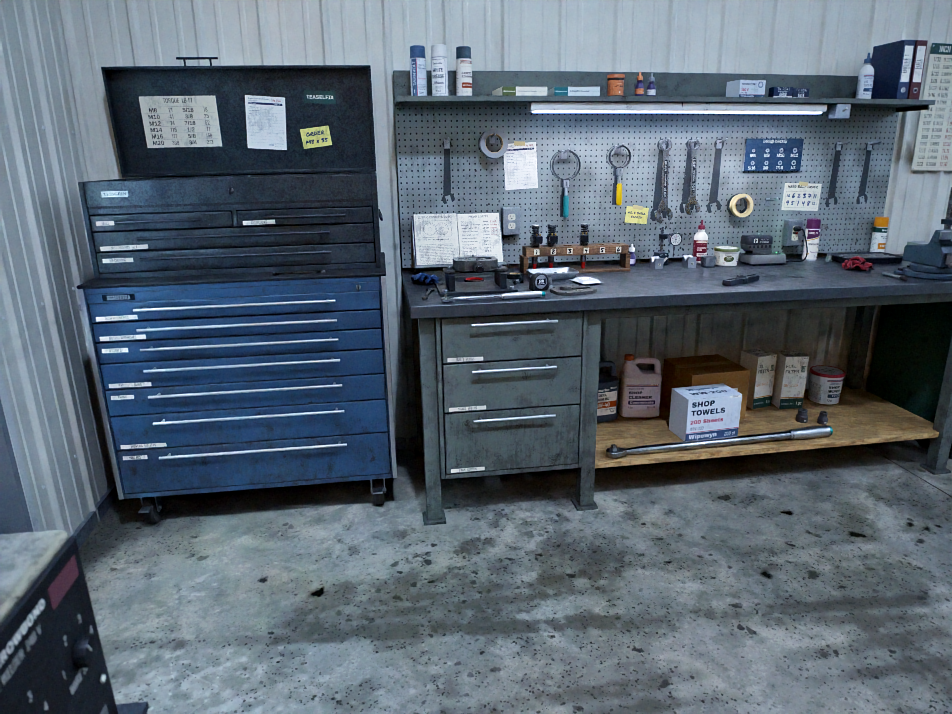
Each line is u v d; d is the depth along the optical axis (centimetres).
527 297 236.5
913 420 300.5
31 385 217.0
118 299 226.3
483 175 288.4
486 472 253.4
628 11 282.9
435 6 270.7
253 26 262.5
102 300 225.6
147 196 228.8
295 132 271.6
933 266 265.1
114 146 267.2
